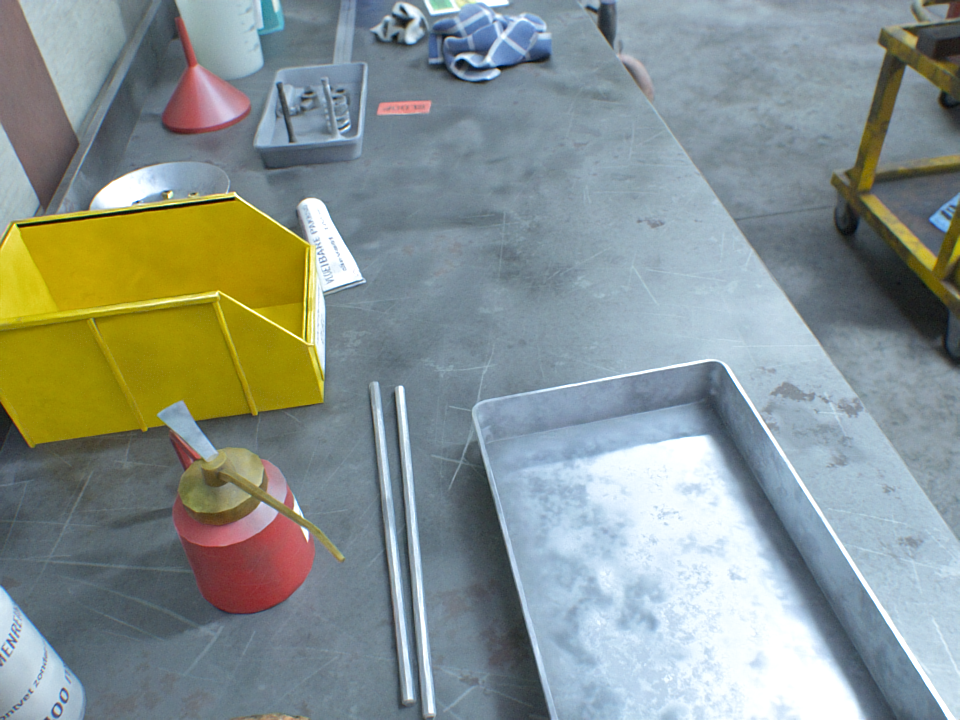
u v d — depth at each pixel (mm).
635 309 738
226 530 489
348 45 1275
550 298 758
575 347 704
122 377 624
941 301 2043
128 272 725
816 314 2037
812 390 647
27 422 642
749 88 3036
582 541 552
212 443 646
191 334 608
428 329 736
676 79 3137
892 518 551
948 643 483
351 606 528
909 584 513
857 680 468
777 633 493
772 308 726
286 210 910
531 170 942
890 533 543
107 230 695
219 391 648
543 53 1164
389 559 545
